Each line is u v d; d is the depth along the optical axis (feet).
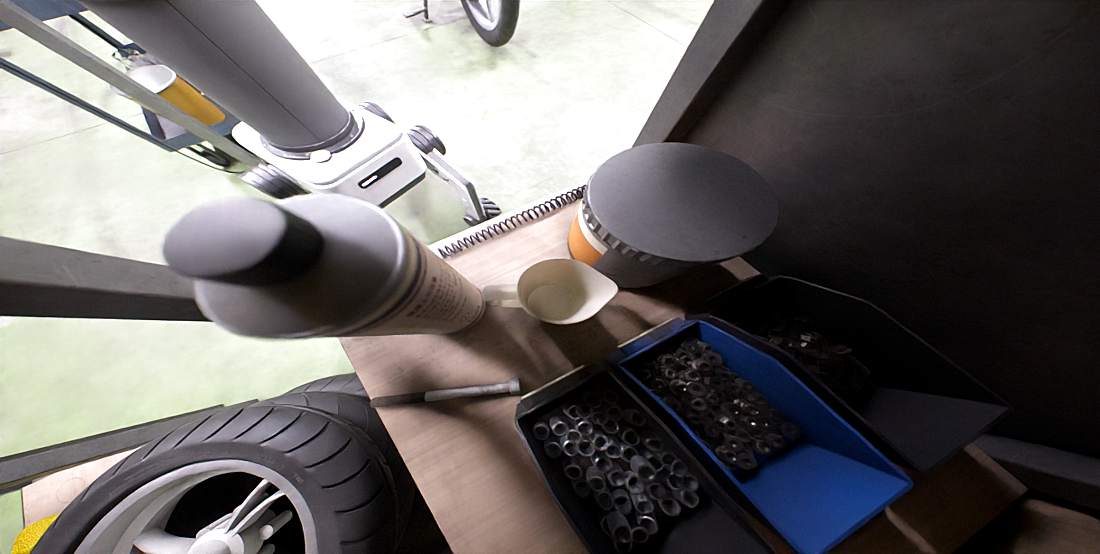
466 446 0.791
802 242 0.893
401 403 0.799
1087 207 0.468
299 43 3.994
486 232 0.990
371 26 4.118
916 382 0.717
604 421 0.738
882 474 0.583
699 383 0.770
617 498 0.676
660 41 3.839
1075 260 0.511
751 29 0.599
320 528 0.894
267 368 2.289
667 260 0.588
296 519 1.561
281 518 1.060
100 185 3.067
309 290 0.288
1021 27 0.417
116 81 1.918
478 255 1.020
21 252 0.409
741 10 0.573
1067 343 0.584
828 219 0.791
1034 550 0.657
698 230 0.607
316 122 1.325
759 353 0.661
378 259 0.317
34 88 3.730
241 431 1.003
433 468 0.772
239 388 2.235
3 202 3.004
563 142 3.168
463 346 0.897
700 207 0.629
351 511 0.925
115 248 2.756
